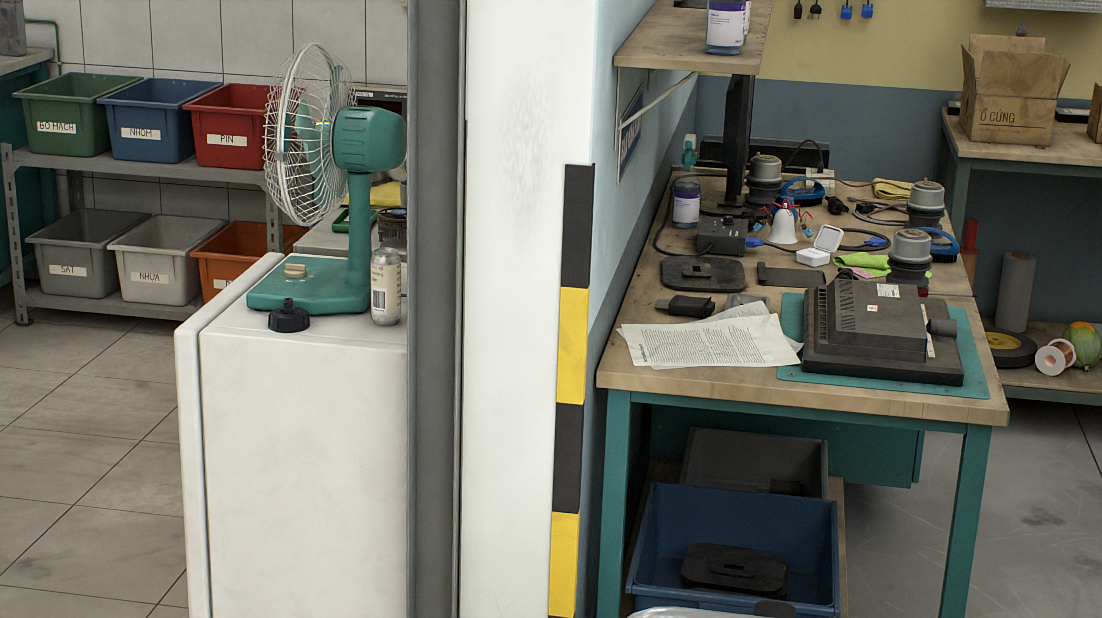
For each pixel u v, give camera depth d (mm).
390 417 2543
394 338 2555
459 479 2497
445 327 2437
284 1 4856
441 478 2530
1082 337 4329
